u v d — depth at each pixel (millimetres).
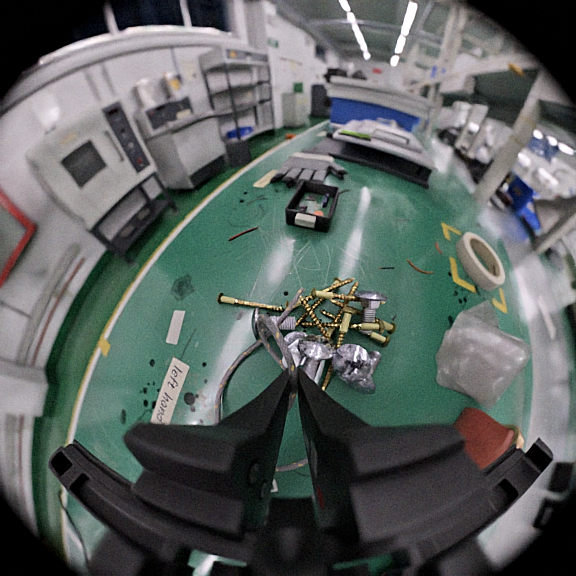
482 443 56
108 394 124
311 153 307
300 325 158
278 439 59
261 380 138
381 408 120
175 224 1474
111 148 583
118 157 673
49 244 626
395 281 174
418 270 179
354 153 325
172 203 1428
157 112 864
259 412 52
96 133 416
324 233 208
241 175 297
